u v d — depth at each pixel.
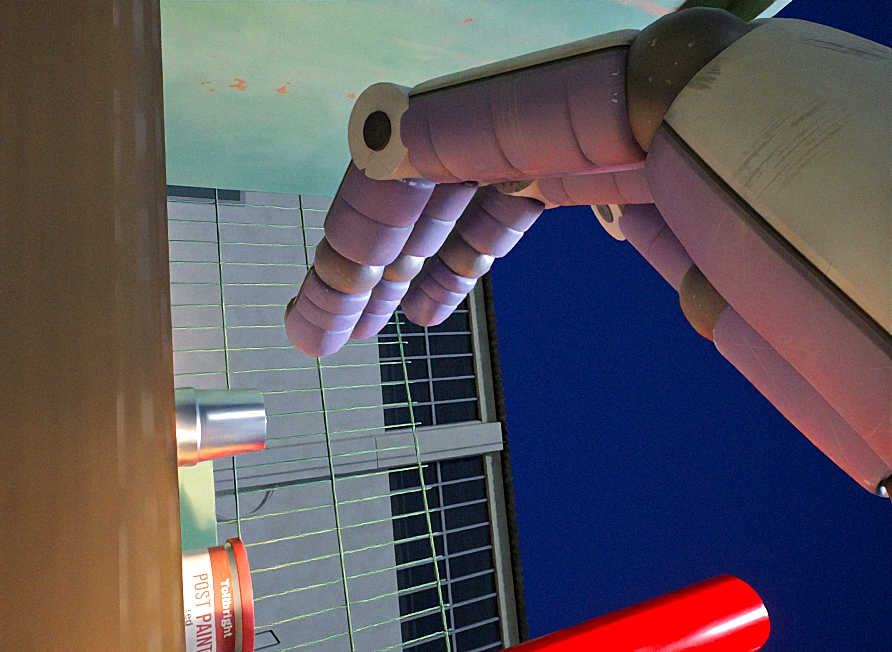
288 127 0.651
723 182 0.060
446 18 0.536
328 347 0.130
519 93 0.082
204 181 0.724
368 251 0.114
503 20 0.551
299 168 0.733
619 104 0.074
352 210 0.110
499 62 0.088
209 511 0.608
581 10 0.555
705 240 0.065
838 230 0.054
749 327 0.108
